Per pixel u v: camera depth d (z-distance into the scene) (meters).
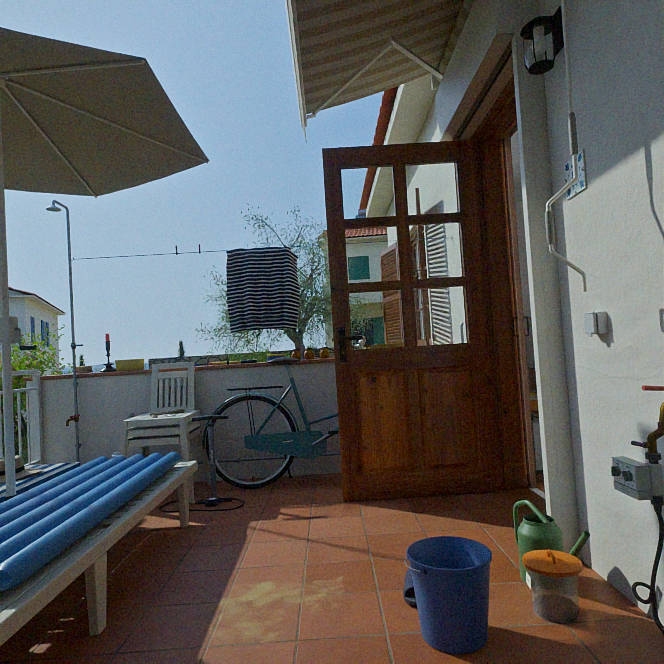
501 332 3.270
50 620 1.925
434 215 3.246
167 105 2.267
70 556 1.713
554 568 1.705
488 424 3.199
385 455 3.187
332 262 3.228
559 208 2.160
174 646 1.694
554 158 2.179
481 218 3.297
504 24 2.241
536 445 3.528
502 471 3.236
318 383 3.957
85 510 1.912
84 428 3.927
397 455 3.188
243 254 3.925
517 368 3.262
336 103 3.656
